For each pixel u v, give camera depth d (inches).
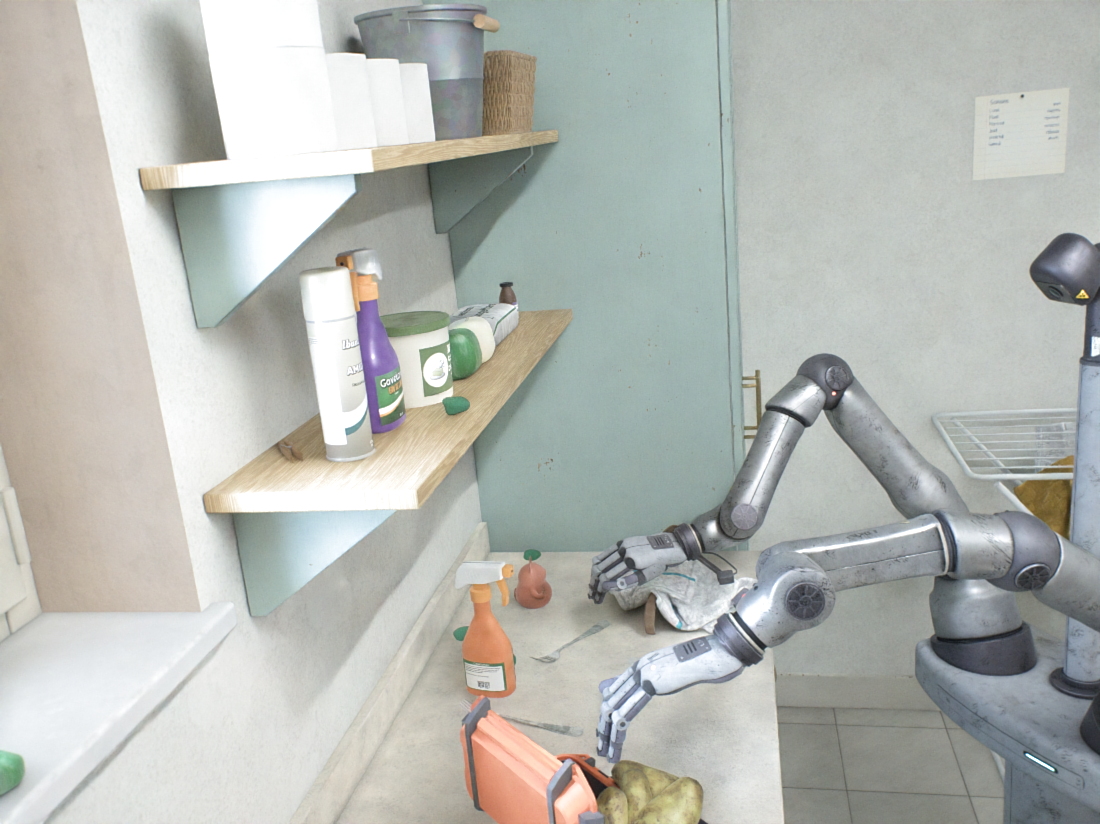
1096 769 56.80
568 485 83.86
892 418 109.67
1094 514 60.12
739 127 104.05
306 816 49.96
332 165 37.72
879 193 103.44
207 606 43.06
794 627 44.36
